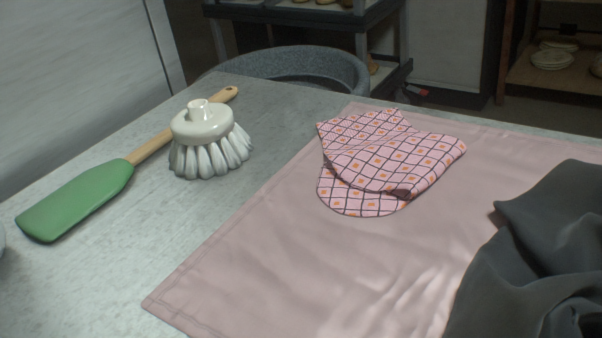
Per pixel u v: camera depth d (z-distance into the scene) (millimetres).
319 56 1859
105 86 552
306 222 373
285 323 300
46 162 515
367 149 422
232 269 343
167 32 610
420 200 376
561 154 400
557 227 330
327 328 293
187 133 427
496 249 309
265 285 327
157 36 599
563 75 2084
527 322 252
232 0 2174
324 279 324
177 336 303
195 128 428
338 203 382
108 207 424
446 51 2128
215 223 387
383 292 309
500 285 266
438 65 2185
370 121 477
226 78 616
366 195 385
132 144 509
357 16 1709
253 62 1900
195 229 384
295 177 421
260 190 413
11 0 450
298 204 391
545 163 393
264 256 349
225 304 318
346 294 312
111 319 321
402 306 298
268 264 342
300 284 323
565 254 291
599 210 331
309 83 1972
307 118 505
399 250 337
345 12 1789
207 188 427
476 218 352
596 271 268
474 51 2058
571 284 259
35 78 485
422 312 293
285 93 559
